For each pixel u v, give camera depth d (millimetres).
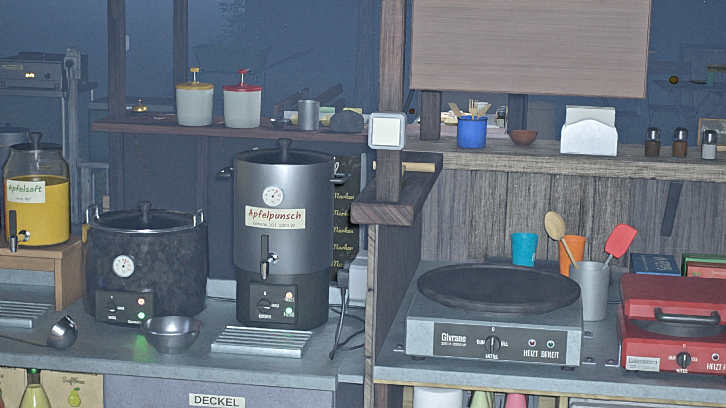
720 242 3643
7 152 8298
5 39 22287
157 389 2962
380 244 2835
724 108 13644
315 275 3185
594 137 3479
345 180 3156
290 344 3025
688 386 2737
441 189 3733
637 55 2669
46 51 20124
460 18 2709
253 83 16158
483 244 3772
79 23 26278
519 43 2701
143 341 3084
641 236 3673
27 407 3166
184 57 7287
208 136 6234
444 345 2828
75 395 3361
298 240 3131
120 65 6219
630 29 2661
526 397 3238
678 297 2806
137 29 24954
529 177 3714
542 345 2795
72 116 8111
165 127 5995
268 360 2969
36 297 3434
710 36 16819
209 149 6246
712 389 2723
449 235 3755
